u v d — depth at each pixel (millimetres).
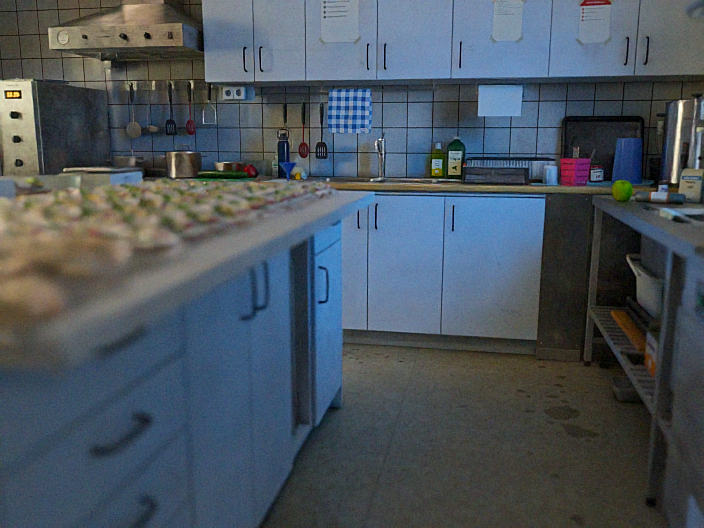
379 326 3505
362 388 2961
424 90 3507
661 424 1904
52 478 866
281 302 1848
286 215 1750
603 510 1986
